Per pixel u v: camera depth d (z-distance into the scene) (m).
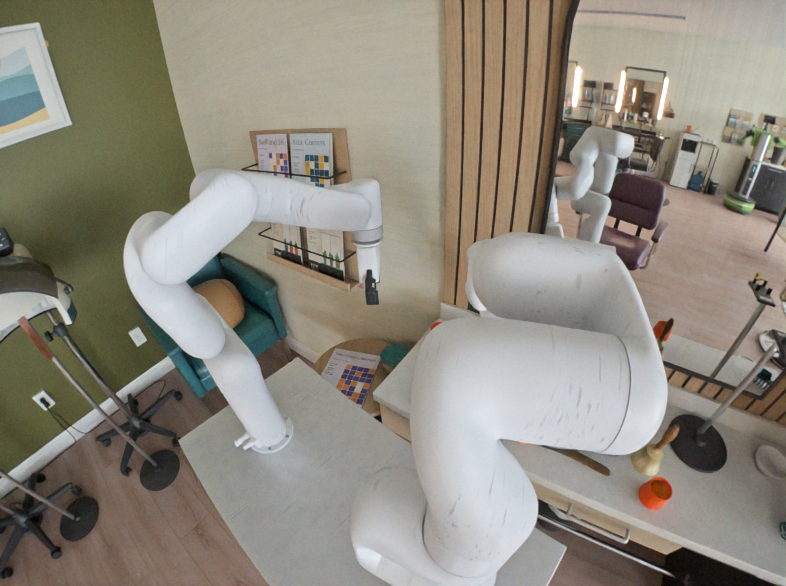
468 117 0.736
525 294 0.259
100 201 1.414
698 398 0.678
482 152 0.765
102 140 1.319
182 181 1.780
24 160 1.043
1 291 0.638
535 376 0.178
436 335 0.210
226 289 1.680
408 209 1.031
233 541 1.172
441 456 0.171
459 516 0.170
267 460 0.718
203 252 0.410
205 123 1.484
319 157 1.090
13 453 1.220
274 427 0.722
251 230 1.725
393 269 1.214
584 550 1.041
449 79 0.708
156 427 1.551
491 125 0.714
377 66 0.819
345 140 1.014
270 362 2.097
